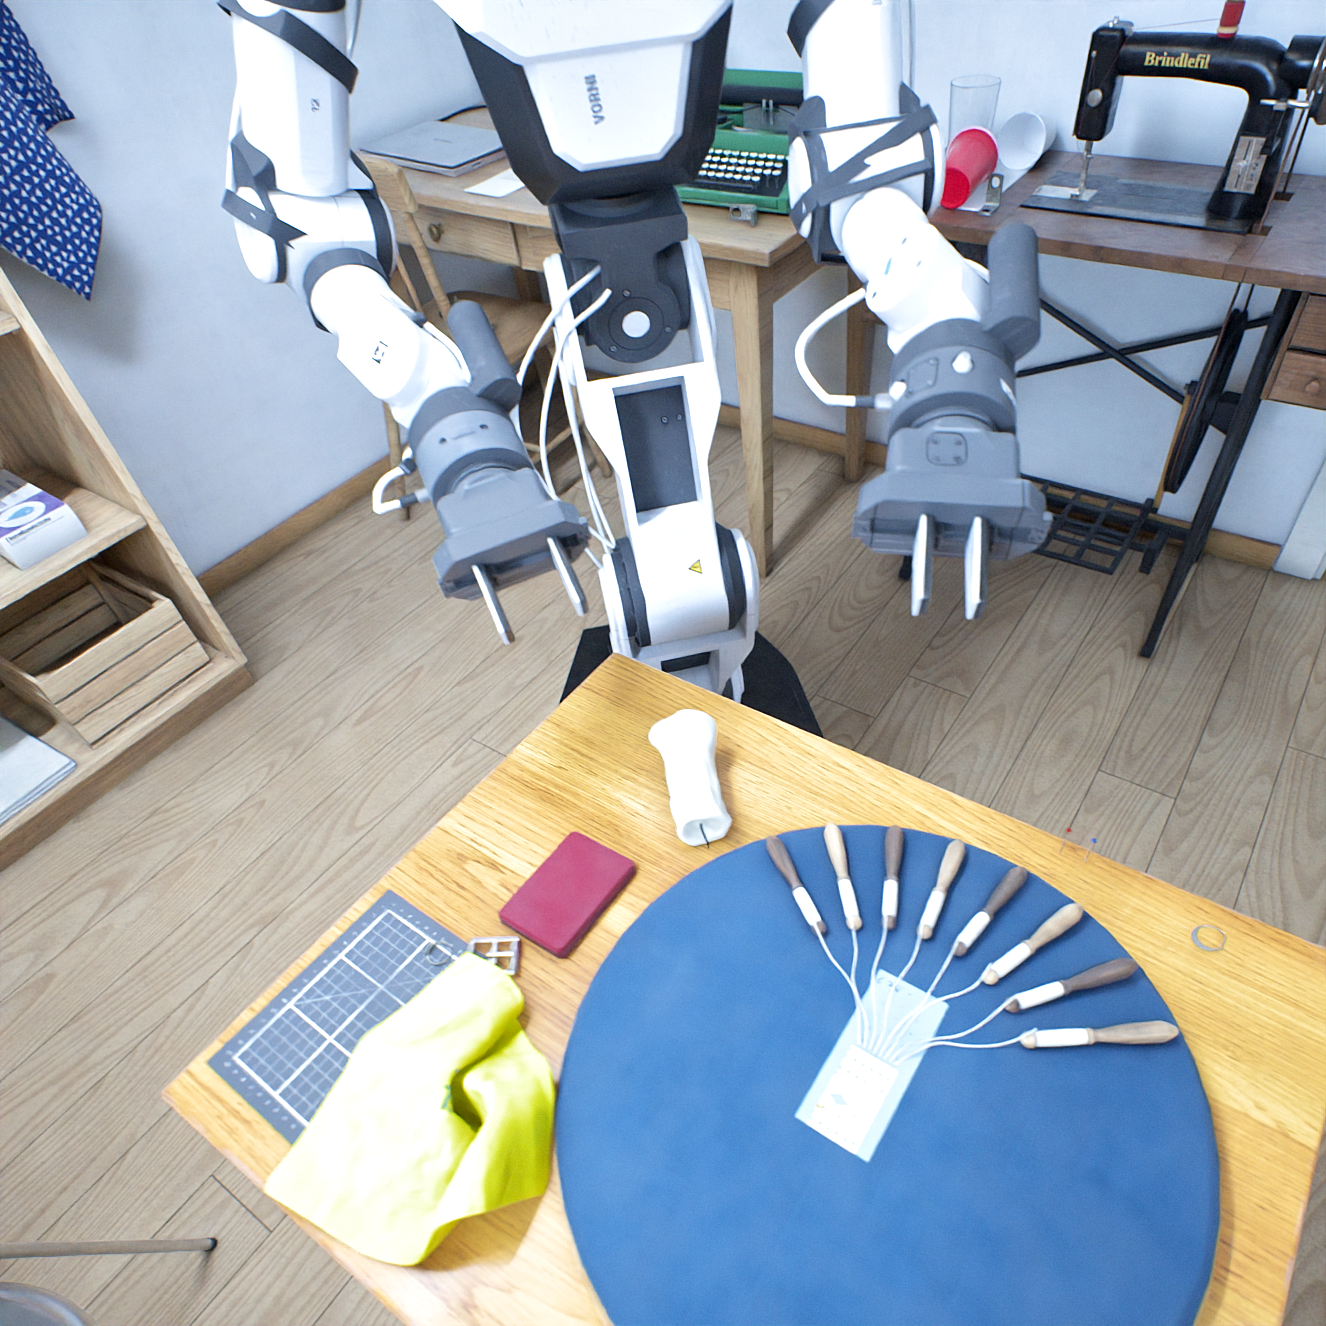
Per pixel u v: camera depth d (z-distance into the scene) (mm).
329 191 836
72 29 1625
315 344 2232
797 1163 531
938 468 578
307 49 738
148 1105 1368
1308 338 1339
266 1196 1266
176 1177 1293
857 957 615
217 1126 629
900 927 636
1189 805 1600
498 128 814
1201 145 1600
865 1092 550
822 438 2457
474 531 682
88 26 1642
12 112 1495
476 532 682
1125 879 709
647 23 731
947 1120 536
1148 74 1383
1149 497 2069
